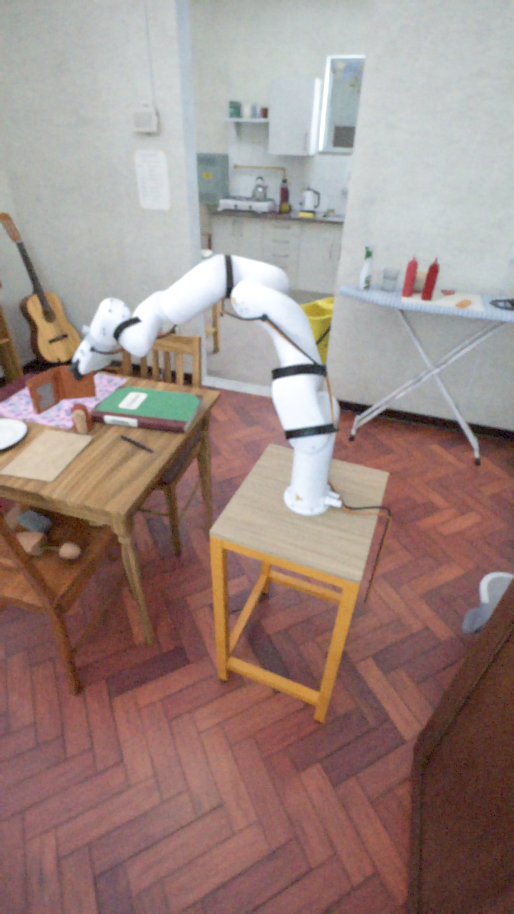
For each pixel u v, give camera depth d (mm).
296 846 1174
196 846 1169
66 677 1426
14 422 1442
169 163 2536
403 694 1503
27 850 1154
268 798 1257
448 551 2035
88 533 1458
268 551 1034
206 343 4009
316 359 929
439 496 2350
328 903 1088
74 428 1427
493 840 676
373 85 2056
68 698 1467
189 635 1662
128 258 2954
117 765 1314
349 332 2753
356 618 1738
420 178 2197
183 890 1100
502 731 730
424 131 2090
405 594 1836
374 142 2175
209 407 1598
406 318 2419
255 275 894
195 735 1385
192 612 1743
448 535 2118
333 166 4656
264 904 1083
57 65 2437
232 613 1743
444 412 2848
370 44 1981
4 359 3037
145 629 1546
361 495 1200
